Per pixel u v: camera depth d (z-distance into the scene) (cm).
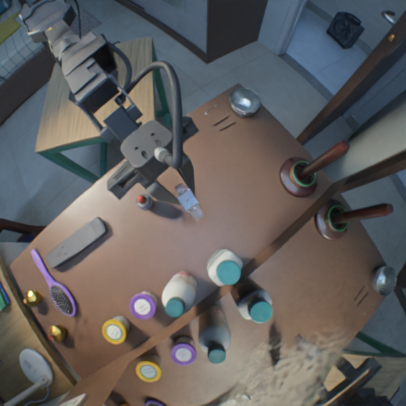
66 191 128.0
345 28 149.7
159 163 17.7
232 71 143.3
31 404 38.5
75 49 20.0
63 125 61.5
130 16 159.7
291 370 10.5
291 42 151.1
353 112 125.0
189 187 32.0
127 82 23.3
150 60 65.6
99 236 45.9
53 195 127.6
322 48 151.0
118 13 161.8
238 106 52.8
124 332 39.4
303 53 148.6
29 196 127.7
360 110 118.2
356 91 66.6
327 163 35.8
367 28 129.7
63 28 22.6
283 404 8.3
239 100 53.1
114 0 167.3
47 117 62.3
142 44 67.4
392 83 83.2
